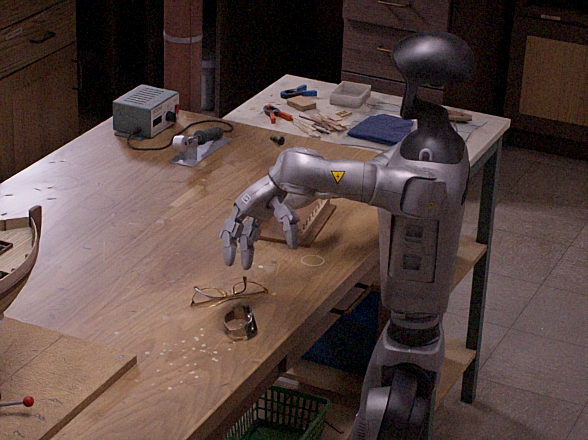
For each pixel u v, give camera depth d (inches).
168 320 105.16
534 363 164.34
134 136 134.55
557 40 208.94
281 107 144.81
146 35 213.13
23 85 186.71
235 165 129.89
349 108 145.26
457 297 177.36
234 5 209.81
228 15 208.79
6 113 184.66
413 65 97.15
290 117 141.57
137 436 92.10
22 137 188.91
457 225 100.07
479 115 144.90
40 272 110.85
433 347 105.87
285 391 133.79
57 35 191.25
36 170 127.34
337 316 116.08
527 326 171.71
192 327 104.41
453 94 199.32
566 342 168.74
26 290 108.28
